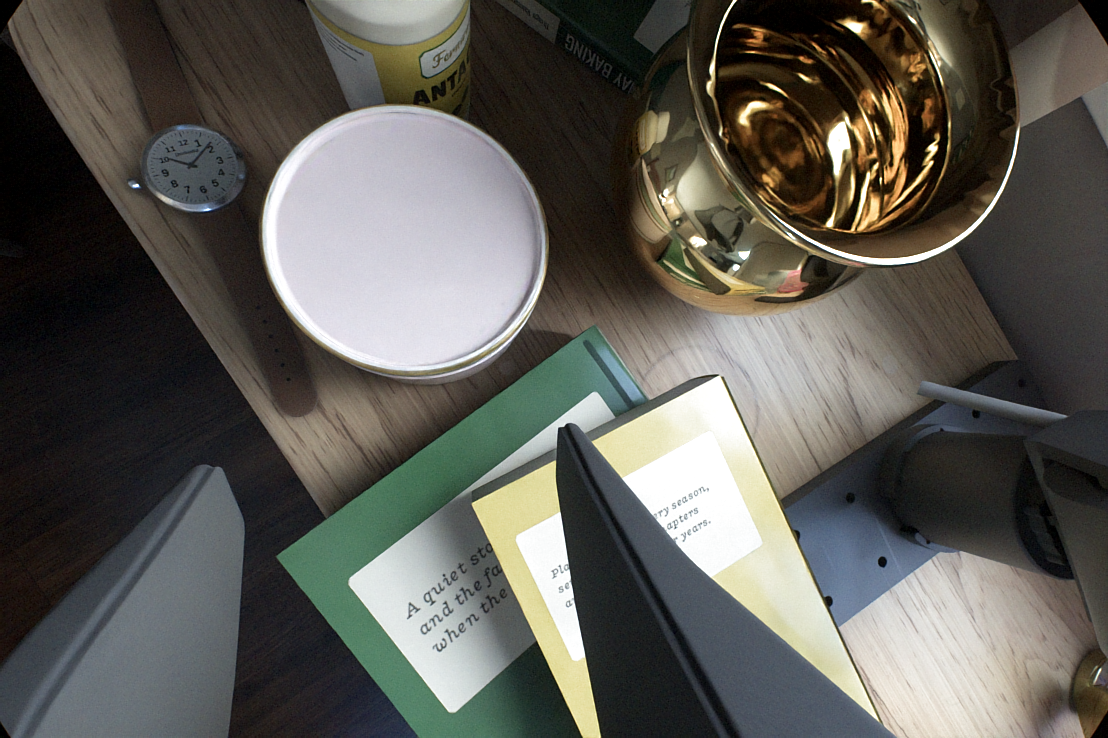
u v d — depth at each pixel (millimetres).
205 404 828
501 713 176
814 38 188
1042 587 273
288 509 843
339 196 154
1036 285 264
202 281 196
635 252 187
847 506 239
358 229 154
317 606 166
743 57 203
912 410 264
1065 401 284
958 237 136
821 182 221
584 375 191
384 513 172
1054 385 284
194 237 197
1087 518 147
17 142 799
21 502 767
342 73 169
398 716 857
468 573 177
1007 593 268
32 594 761
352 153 155
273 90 207
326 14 142
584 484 57
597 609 57
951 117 152
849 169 210
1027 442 181
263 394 198
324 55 212
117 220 821
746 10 149
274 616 828
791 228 125
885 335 264
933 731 252
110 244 816
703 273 165
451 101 186
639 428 169
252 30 207
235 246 195
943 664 256
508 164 165
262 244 145
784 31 189
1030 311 274
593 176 234
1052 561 188
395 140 159
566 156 232
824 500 237
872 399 259
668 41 164
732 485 175
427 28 146
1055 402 289
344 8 136
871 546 240
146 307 821
